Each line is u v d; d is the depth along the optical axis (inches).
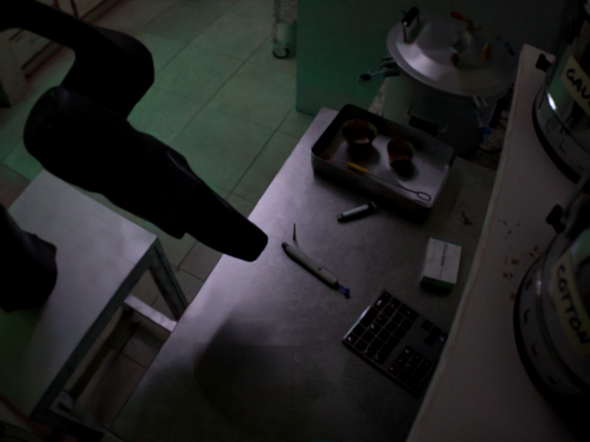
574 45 13.91
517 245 14.25
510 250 14.15
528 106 18.40
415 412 25.64
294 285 31.05
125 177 17.81
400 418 25.45
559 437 10.29
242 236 20.06
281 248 32.76
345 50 73.58
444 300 30.22
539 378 11.12
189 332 28.90
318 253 32.53
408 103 45.37
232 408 25.94
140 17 111.76
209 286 30.93
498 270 13.72
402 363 27.18
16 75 89.49
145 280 67.87
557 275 10.37
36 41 95.84
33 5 16.74
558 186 15.75
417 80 41.46
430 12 61.61
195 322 29.33
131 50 19.20
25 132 16.05
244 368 27.53
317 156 37.54
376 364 27.26
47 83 96.69
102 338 61.89
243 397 26.38
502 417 10.88
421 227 33.79
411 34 44.54
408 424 25.19
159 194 18.71
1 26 16.33
